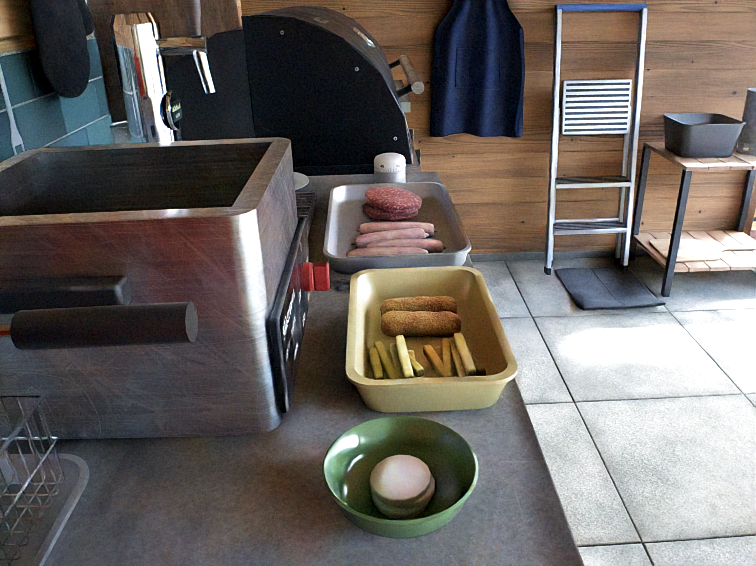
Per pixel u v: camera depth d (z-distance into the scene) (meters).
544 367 2.273
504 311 2.672
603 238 3.121
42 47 0.907
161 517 0.468
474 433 0.548
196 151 0.665
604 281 2.894
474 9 2.611
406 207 1.031
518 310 2.677
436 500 0.465
